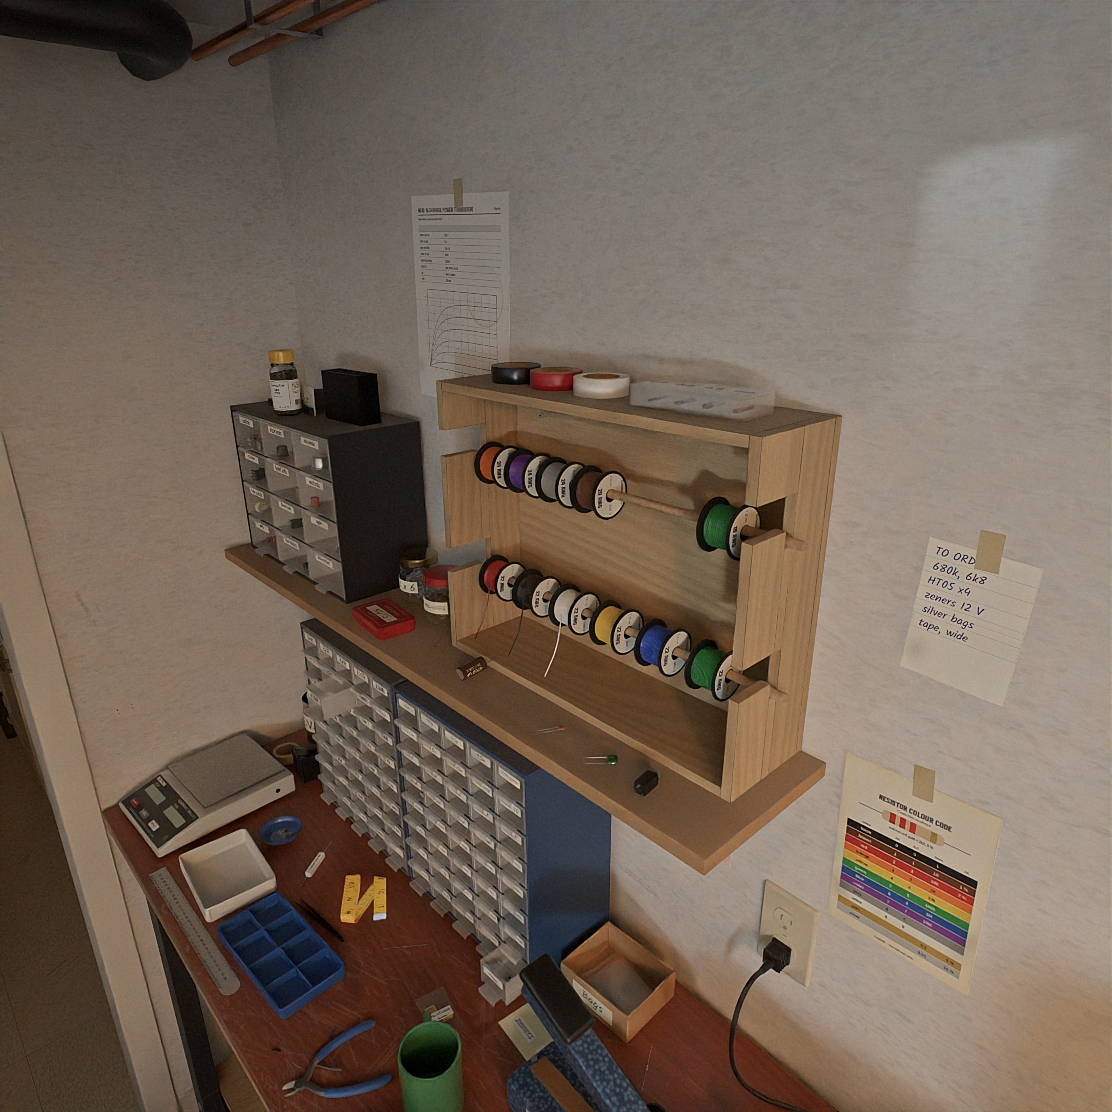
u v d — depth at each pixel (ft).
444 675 3.263
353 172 3.922
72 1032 6.383
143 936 5.102
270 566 4.460
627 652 2.934
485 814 3.376
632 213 2.712
